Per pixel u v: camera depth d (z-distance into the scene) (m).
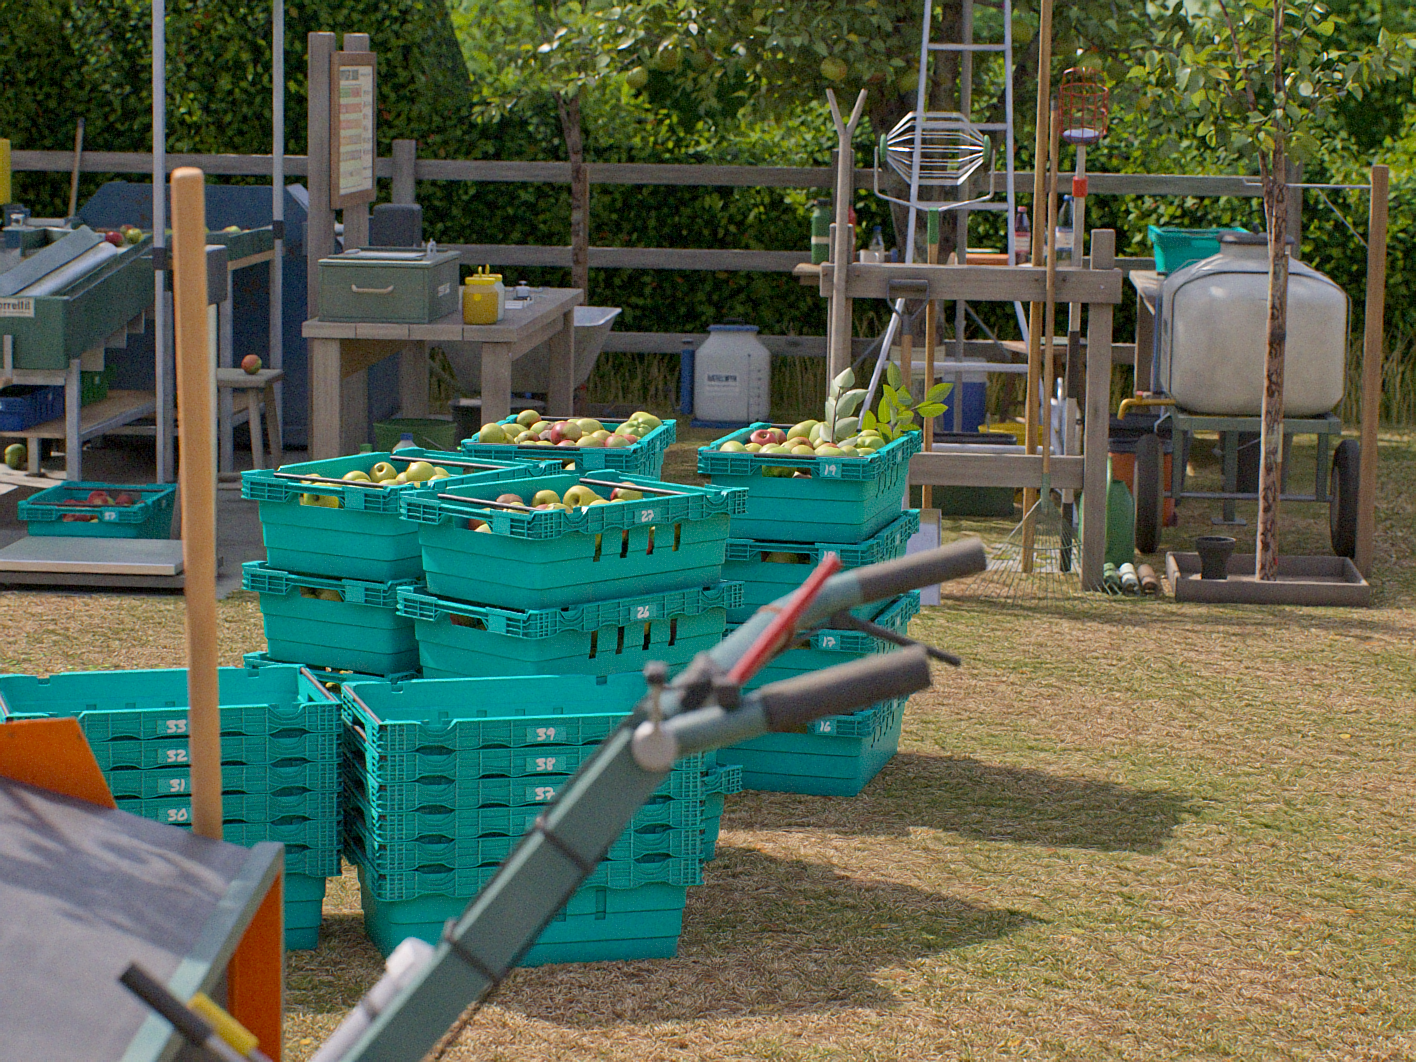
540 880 2.670
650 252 15.247
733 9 12.827
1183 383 11.011
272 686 6.443
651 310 15.830
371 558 6.813
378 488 6.876
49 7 16.693
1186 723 8.415
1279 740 8.253
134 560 10.162
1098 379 10.394
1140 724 8.400
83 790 3.804
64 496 11.133
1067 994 5.965
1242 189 14.997
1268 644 9.599
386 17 15.942
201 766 3.789
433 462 7.278
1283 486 12.932
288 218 13.767
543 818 2.692
